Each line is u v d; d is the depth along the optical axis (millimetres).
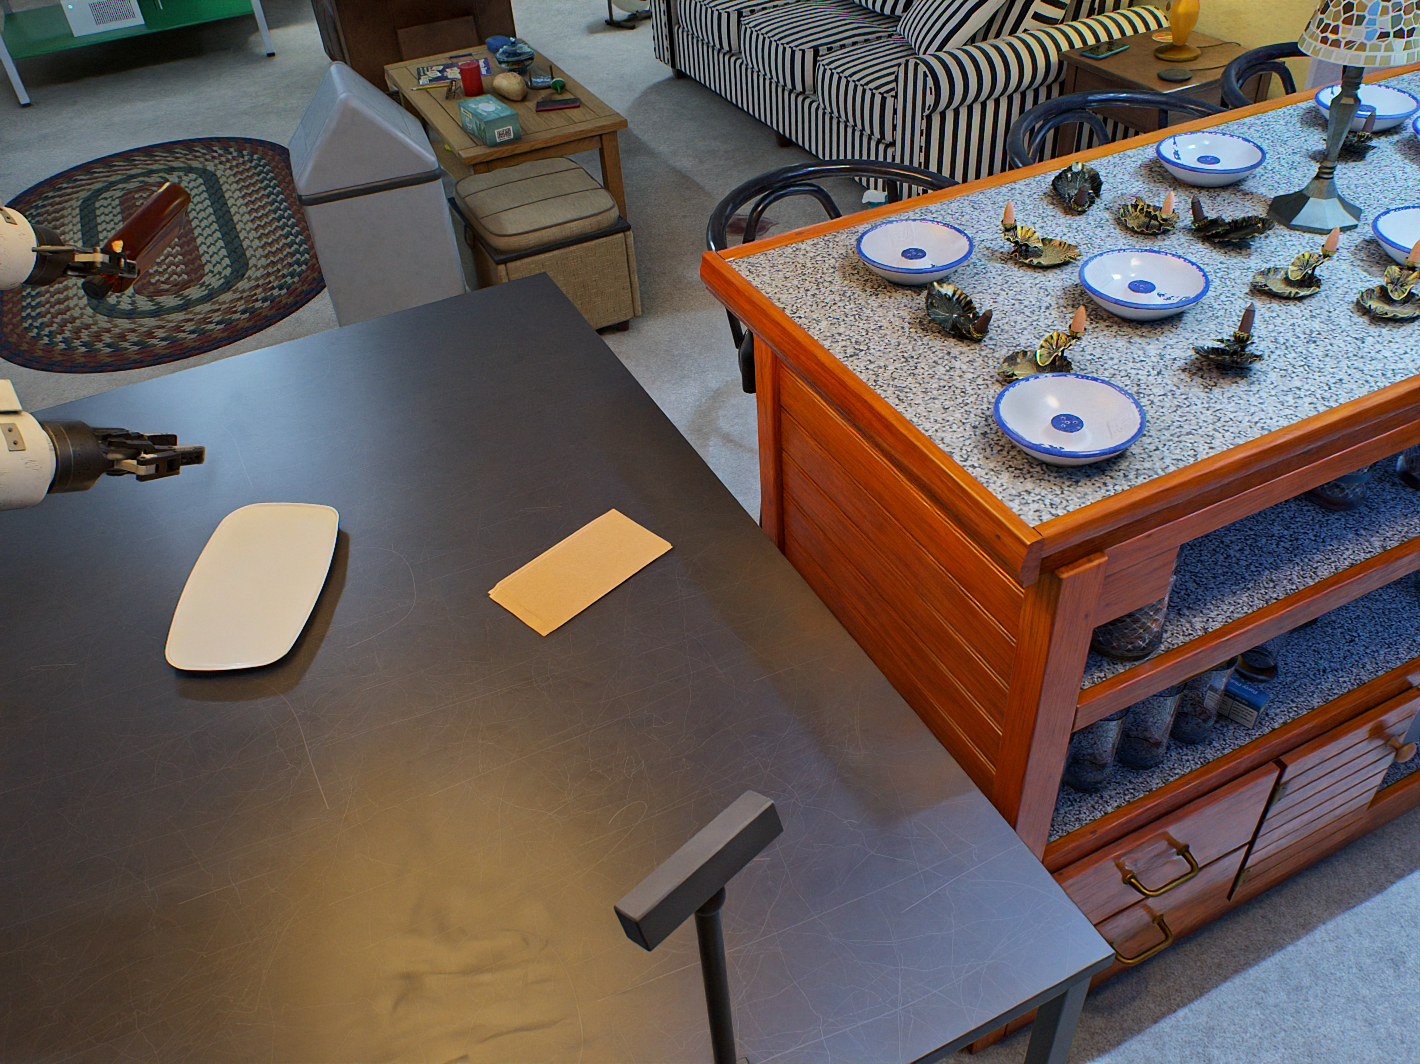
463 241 3496
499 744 1294
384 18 5087
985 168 3727
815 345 1336
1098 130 2128
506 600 1477
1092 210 1575
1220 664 1405
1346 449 1210
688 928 1100
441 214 3059
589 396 1846
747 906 1114
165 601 1524
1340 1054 1692
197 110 5445
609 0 5903
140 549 1615
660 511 1603
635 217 4153
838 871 1137
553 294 2127
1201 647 1304
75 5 5701
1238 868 1721
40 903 1168
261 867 1185
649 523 1584
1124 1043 1728
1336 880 1915
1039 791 1321
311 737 1320
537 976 1071
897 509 1386
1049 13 3711
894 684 1569
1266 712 1611
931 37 3755
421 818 1221
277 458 1769
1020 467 1136
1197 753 1564
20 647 1472
